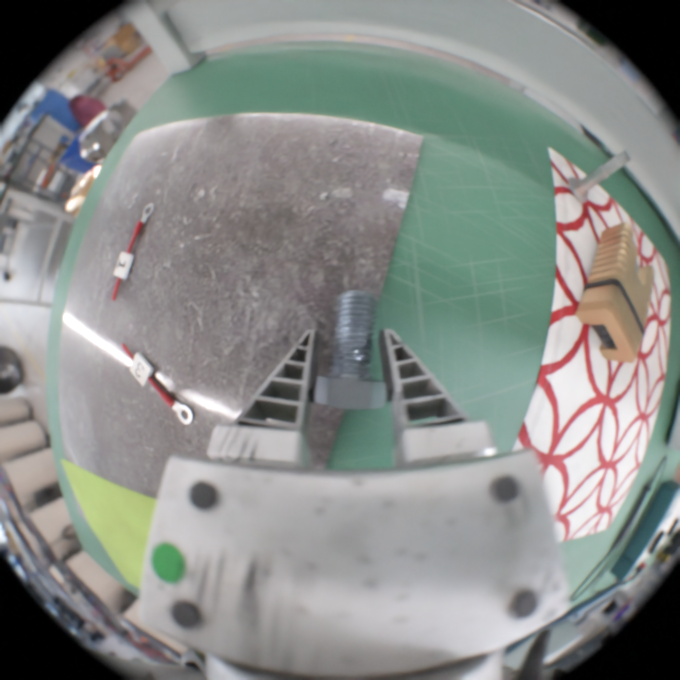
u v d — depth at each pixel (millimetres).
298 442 62
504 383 119
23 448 711
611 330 90
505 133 118
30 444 808
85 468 132
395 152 119
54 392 137
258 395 77
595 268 105
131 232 128
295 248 122
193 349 124
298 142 122
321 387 98
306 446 69
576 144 113
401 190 119
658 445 105
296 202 122
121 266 123
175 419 125
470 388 120
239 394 123
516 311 119
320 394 98
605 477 111
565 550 113
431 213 121
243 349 123
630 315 81
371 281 120
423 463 57
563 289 116
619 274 82
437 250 121
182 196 125
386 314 122
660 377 106
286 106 125
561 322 116
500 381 119
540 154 116
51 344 137
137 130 133
